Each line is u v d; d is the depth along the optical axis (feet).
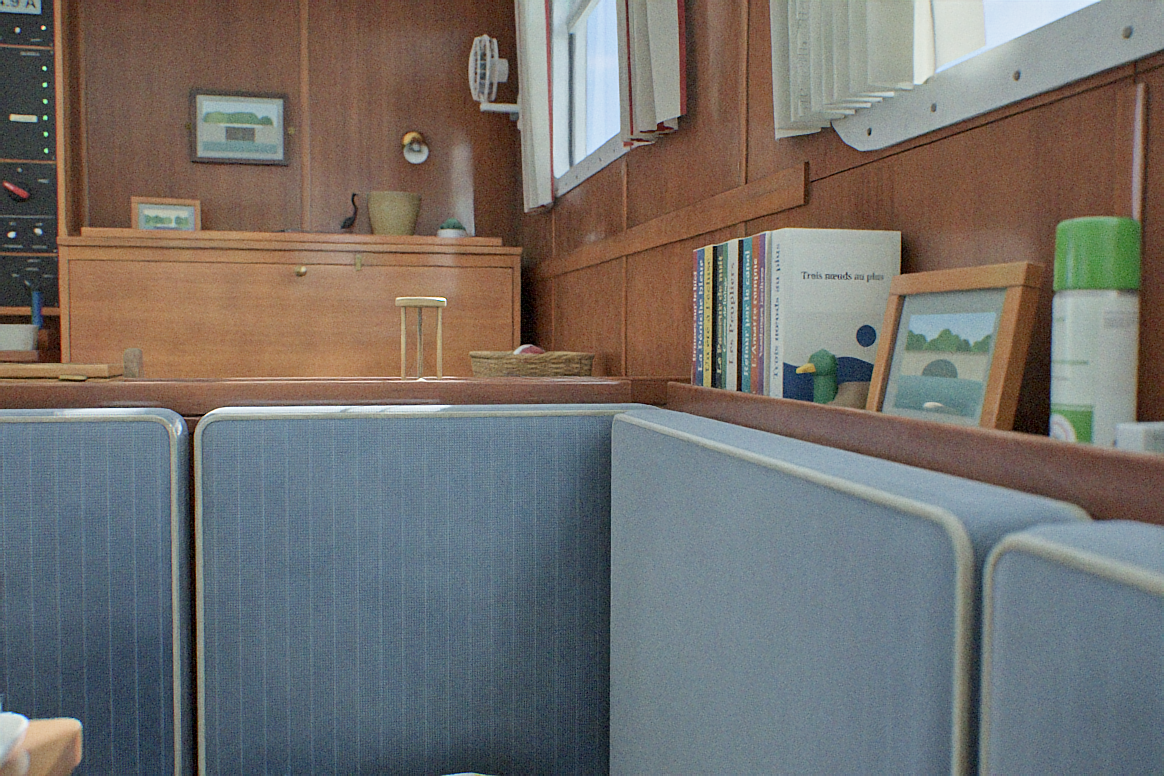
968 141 2.733
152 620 3.279
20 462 3.172
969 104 2.701
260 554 3.333
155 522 3.271
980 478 1.890
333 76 9.920
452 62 10.152
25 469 3.175
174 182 9.661
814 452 2.213
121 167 9.558
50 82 9.179
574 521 3.546
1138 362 2.140
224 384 3.556
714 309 3.493
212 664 3.330
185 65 9.635
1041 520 1.532
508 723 3.530
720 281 3.444
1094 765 1.194
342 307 8.692
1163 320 2.079
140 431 3.252
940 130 2.863
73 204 9.486
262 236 8.499
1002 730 1.370
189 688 3.443
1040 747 1.292
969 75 2.700
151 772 3.301
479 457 3.470
